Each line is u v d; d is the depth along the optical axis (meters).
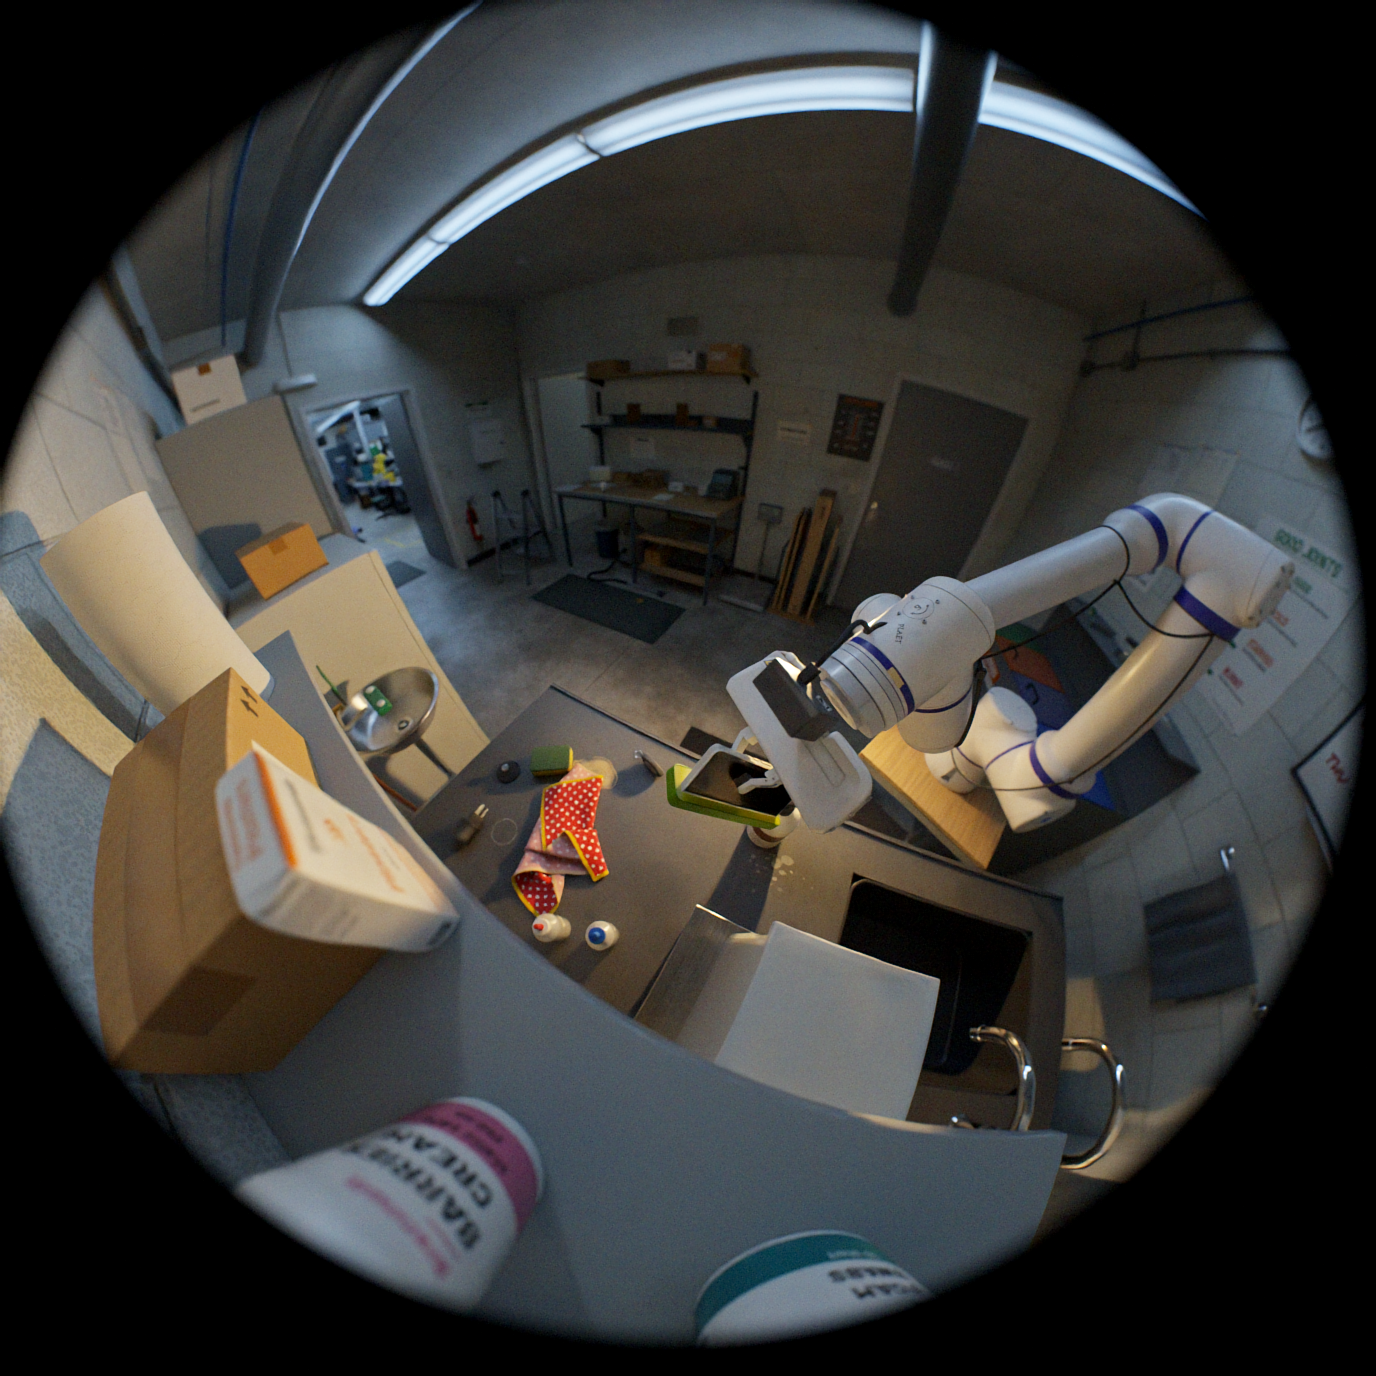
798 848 0.581
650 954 0.440
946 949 0.522
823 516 2.131
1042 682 0.989
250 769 0.065
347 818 0.104
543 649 2.372
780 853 0.575
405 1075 0.060
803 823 0.621
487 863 0.534
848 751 0.256
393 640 0.908
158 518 0.087
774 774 0.300
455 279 1.429
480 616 2.697
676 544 2.654
